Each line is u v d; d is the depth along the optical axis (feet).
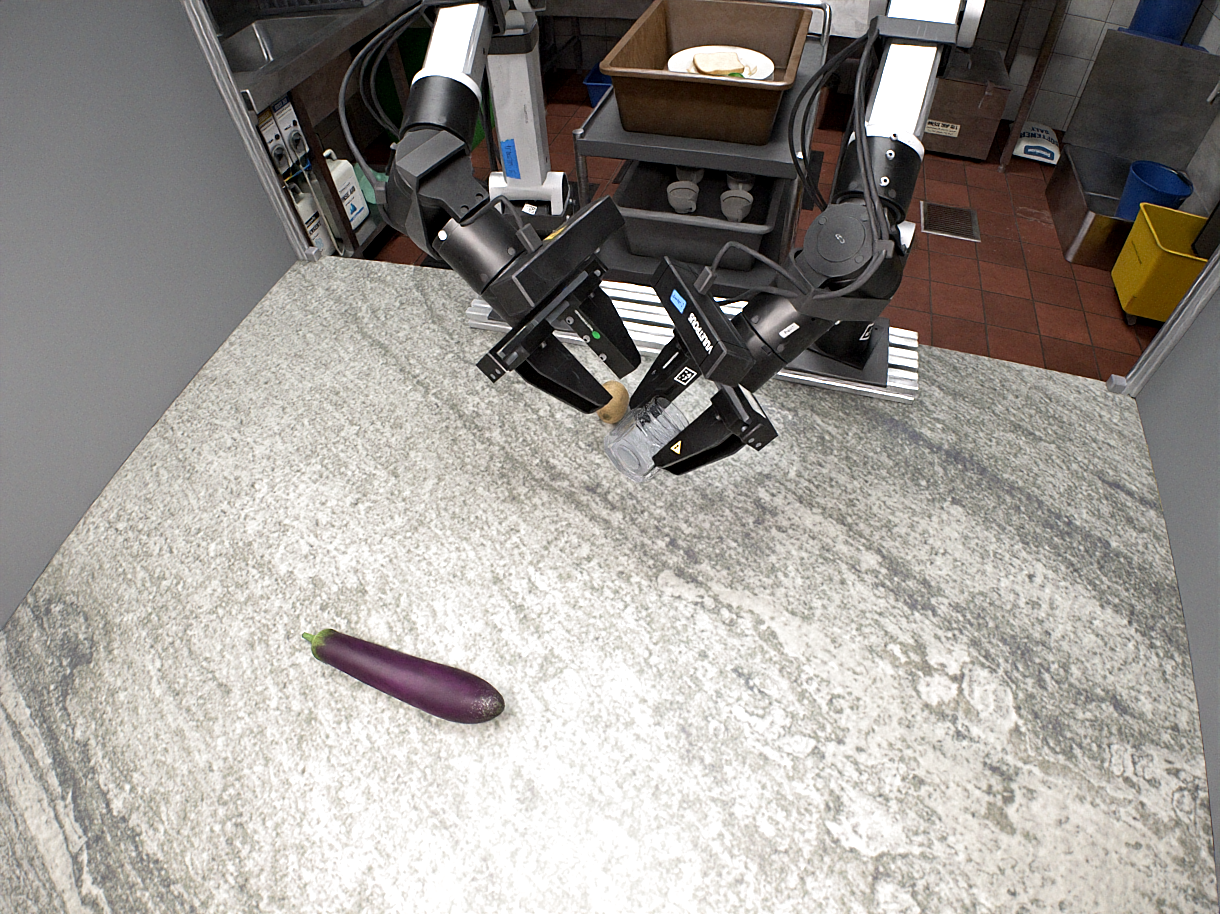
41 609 2.169
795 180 4.111
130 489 2.498
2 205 1.835
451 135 1.474
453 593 2.174
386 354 2.895
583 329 1.756
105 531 2.375
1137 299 6.688
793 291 1.499
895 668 1.955
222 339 3.004
